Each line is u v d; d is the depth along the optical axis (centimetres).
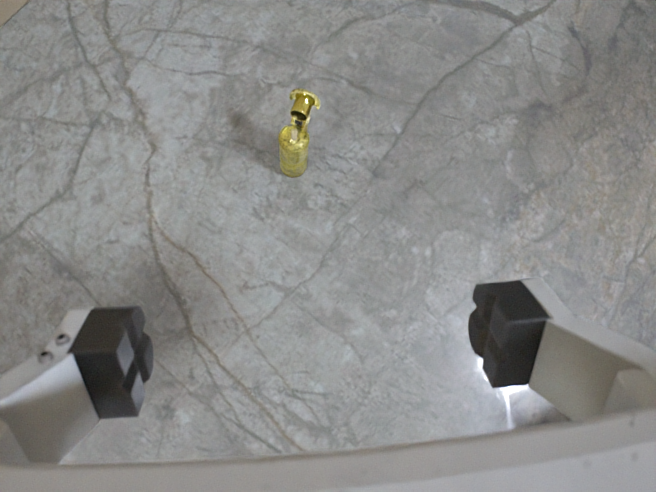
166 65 29.4
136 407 9.0
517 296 9.5
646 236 30.8
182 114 29.0
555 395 9.1
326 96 30.0
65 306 26.8
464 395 28.2
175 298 27.5
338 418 27.4
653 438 5.2
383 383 27.9
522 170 30.5
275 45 30.2
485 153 30.5
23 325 26.5
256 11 30.4
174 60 29.4
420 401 28.0
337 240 28.8
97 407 8.9
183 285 27.6
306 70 30.1
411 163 29.9
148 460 26.1
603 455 5.0
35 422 7.6
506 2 32.2
